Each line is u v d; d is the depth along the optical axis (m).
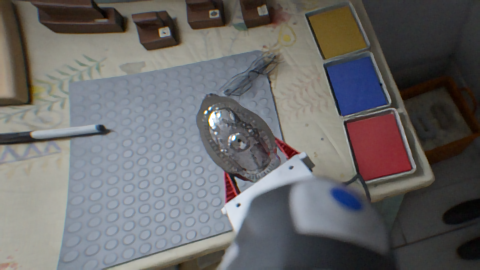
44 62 0.745
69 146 0.672
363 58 0.741
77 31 0.770
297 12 0.809
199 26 0.781
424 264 1.420
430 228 1.479
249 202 0.187
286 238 0.155
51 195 0.635
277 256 0.150
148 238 0.597
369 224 0.186
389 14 1.303
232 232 0.603
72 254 0.591
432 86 1.534
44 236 0.608
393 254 0.194
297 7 0.816
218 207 0.617
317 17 0.788
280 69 0.745
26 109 0.702
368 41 0.752
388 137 0.663
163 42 0.754
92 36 0.775
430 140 1.452
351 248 0.162
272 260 0.149
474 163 1.600
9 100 0.694
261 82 0.726
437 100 1.534
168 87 0.721
